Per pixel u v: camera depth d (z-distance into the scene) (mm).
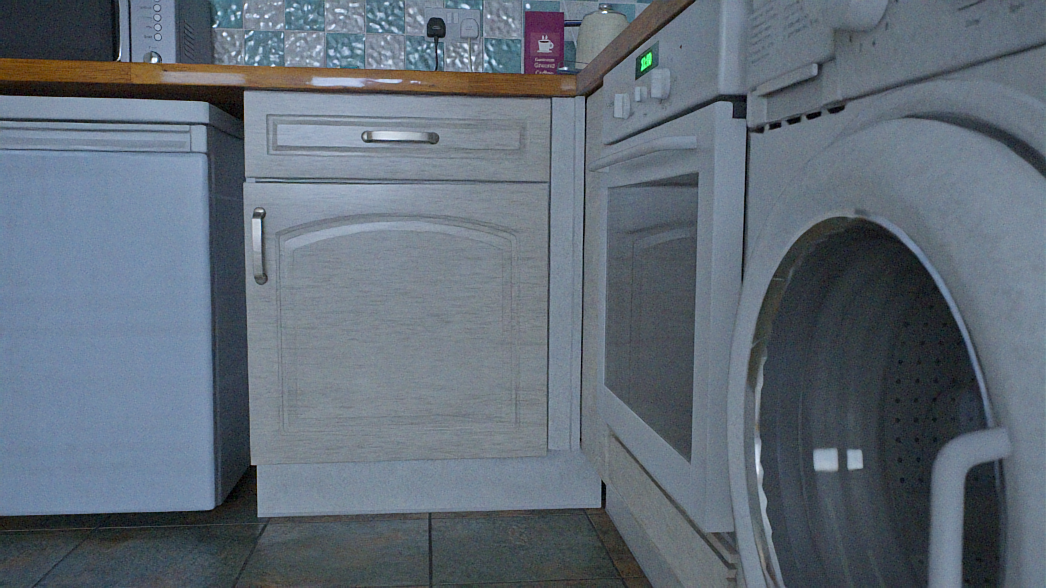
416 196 1711
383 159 1698
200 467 1713
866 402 757
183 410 1700
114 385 1681
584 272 1728
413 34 2261
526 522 1782
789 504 733
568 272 1761
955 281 451
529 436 1779
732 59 880
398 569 1535
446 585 1470
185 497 1715
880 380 745
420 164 1707
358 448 1741
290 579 1488
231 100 1831
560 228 1751
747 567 739
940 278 470
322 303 1708
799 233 647
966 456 418
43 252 1645
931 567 432
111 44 1861
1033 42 458
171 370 1690
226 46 2209
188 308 1684
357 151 1695
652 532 1234
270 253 1689
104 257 1658
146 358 1683
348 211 1699
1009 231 423
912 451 842
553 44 1938
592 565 1562
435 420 1757
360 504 1822
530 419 1776
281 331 1710
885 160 521
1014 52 483
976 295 430
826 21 612
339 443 1736
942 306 822
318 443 1731
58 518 1779
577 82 1693
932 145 491
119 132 1670
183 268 1677
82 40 1863
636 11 2322
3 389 1658
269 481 1796
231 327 1875
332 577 1498
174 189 1662
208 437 1711
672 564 1128
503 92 1693
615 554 1614
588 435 1685
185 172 1662
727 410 787
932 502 431
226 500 1904
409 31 2258
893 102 593
